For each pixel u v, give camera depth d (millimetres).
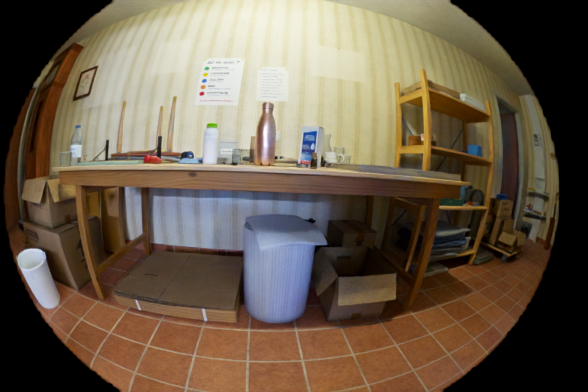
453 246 1276
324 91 1411
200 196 1485
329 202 1557
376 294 813
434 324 740
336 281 848
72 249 794
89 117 1287
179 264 1171
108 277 1011
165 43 1234
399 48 1362
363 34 1326
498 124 1553
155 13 1127
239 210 1522
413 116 1483
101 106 1284
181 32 1225
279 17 1262
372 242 1294
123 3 696
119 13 886
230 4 1194
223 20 1234
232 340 729
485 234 1509
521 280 779
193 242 1542
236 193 1499
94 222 1042
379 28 1315
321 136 886
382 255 1256
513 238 1121
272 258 814
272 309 850
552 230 873
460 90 1460
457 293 970
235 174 697
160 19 1159
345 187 730
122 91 1283
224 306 831
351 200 1566
